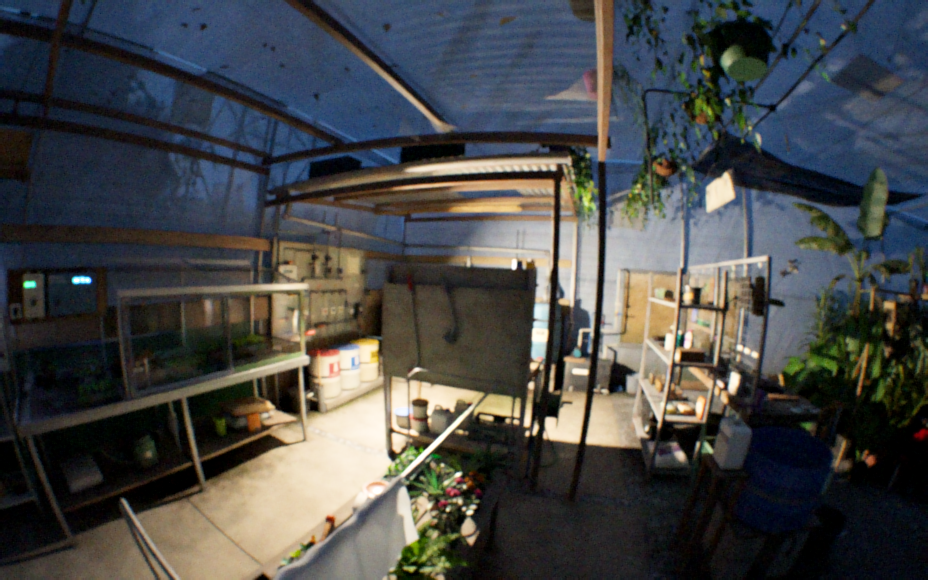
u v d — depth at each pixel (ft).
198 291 5.577
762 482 3.440
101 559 2.208
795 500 2.882
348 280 14.512
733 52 2.475
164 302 6.871
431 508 4.084
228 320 6.404
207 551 3.815
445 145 9.046
